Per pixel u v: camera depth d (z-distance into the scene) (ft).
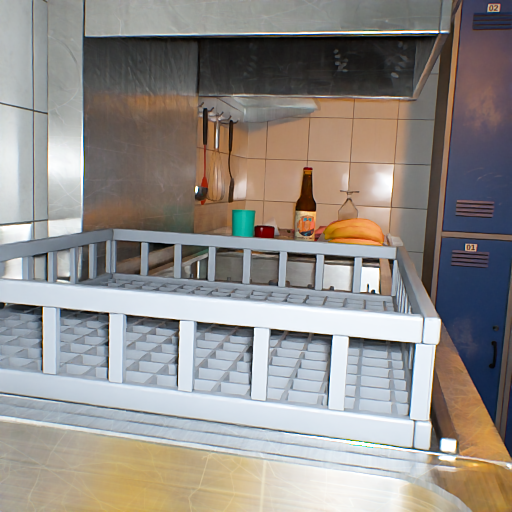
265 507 1.325
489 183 6.916
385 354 2.026
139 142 4.076
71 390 1.554
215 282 3.114
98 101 3.442
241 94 5.198
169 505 1.377
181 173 5.006
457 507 1.159
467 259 7.073
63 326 2.176
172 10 3.078
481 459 1.342
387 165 8.564
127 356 1.916
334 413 1.405
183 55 4.843
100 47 3.419
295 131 8.795
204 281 3.127
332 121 8.659
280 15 2.961
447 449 1.355
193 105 5.196
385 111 8.479
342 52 4.968
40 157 3.457
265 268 5.228
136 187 4.081
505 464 1.331
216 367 1.852
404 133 8.459
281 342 2.093
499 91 6.773
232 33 3.025
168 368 1.778
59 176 3.350
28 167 3.345
